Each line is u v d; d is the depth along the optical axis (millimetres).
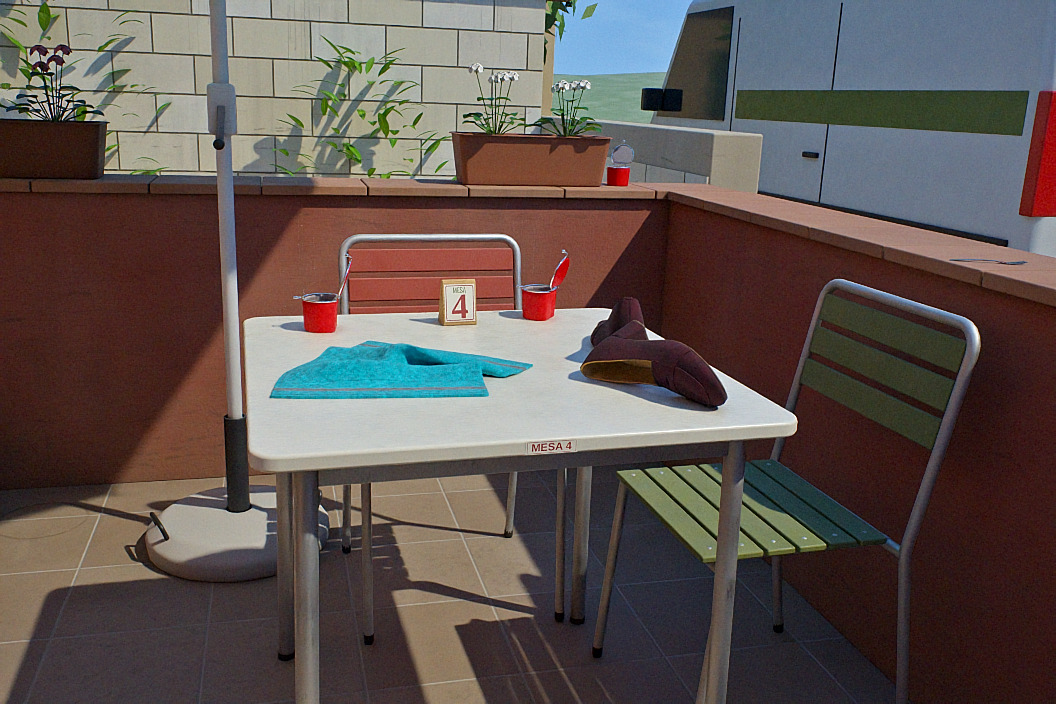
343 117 5278
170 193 2760
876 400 1844
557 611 2261
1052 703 1640
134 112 5014
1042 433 1645
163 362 2895
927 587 1951
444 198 2976
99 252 2770
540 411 1420
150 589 2342
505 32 5380
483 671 2059
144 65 4968
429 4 5237
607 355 1554
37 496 2841
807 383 2056
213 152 5159
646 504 1849
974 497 1811
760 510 1828
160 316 2858
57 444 2880
